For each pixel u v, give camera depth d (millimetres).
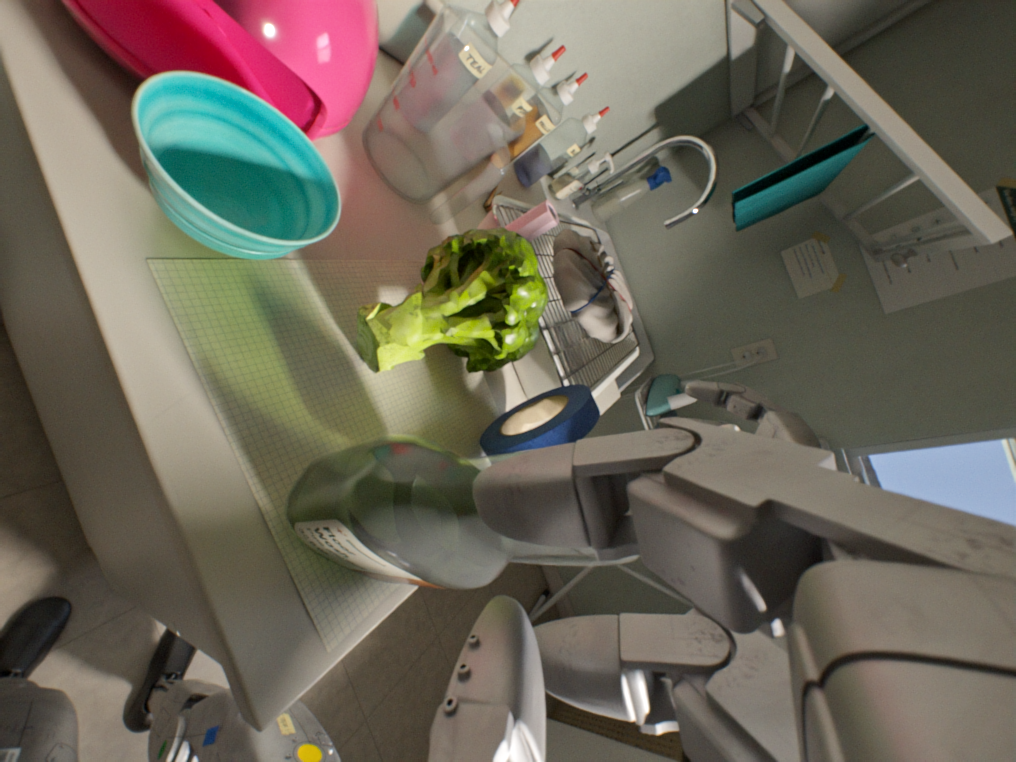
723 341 1175
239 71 270
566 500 82
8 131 242
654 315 1274
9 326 639
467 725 61
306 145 247
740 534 54
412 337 284
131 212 214
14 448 680
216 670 809
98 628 697
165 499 192
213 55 257
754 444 69
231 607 199
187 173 230
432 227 439
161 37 232
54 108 199
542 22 526
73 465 508
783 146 950
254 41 265
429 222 438
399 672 1122
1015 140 779
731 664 84
